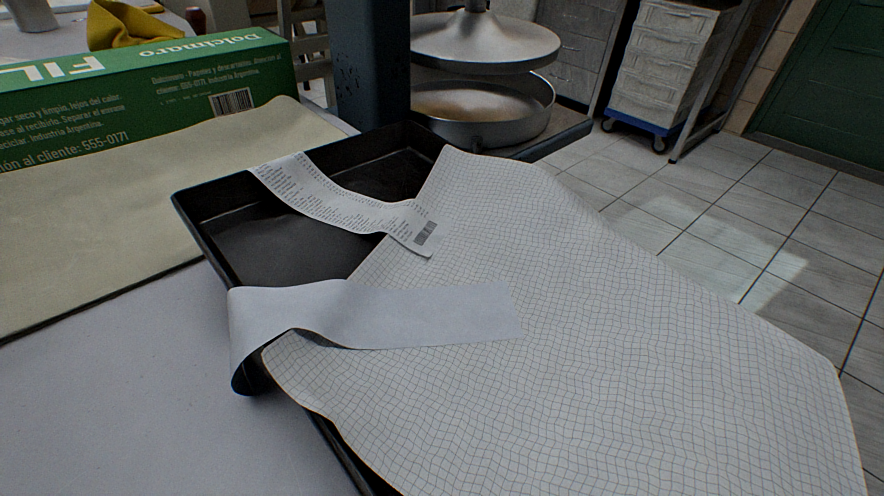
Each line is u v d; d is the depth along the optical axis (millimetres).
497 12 2902
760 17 2423
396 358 286
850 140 2477
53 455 263
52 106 466
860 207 2174
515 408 262
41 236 403
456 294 332
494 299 328
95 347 322
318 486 255
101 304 353
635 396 254
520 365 285
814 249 1900
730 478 208
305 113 596
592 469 223
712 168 2419
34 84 452
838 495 211
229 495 250
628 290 313
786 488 208
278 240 374
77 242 400
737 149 2611
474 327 309
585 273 331
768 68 2492
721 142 2676
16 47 813
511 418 257
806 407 241
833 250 1901
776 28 2393
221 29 1000
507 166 420
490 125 771
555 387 270
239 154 535
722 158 2515
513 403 264
